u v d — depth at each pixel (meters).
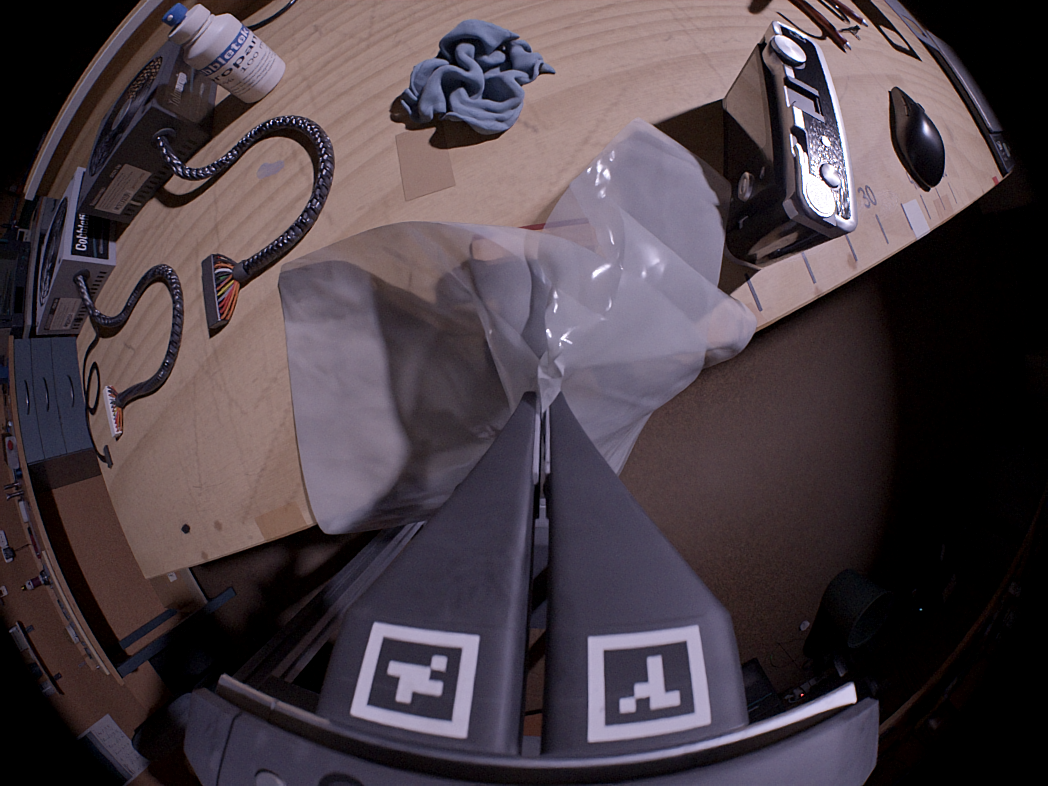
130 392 0.235
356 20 0.199
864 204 0.171
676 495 1.037
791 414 0.980
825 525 0.983
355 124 0.206
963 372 0.836
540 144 0.196
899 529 0.927
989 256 0.712
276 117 0.202
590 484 0.084
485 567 0.067
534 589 0.841
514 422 0.107
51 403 0.629
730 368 0.995
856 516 0.964
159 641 0.738
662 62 0.181
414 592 0.062
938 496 0.761
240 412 0.229
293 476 0.227
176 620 1.175
